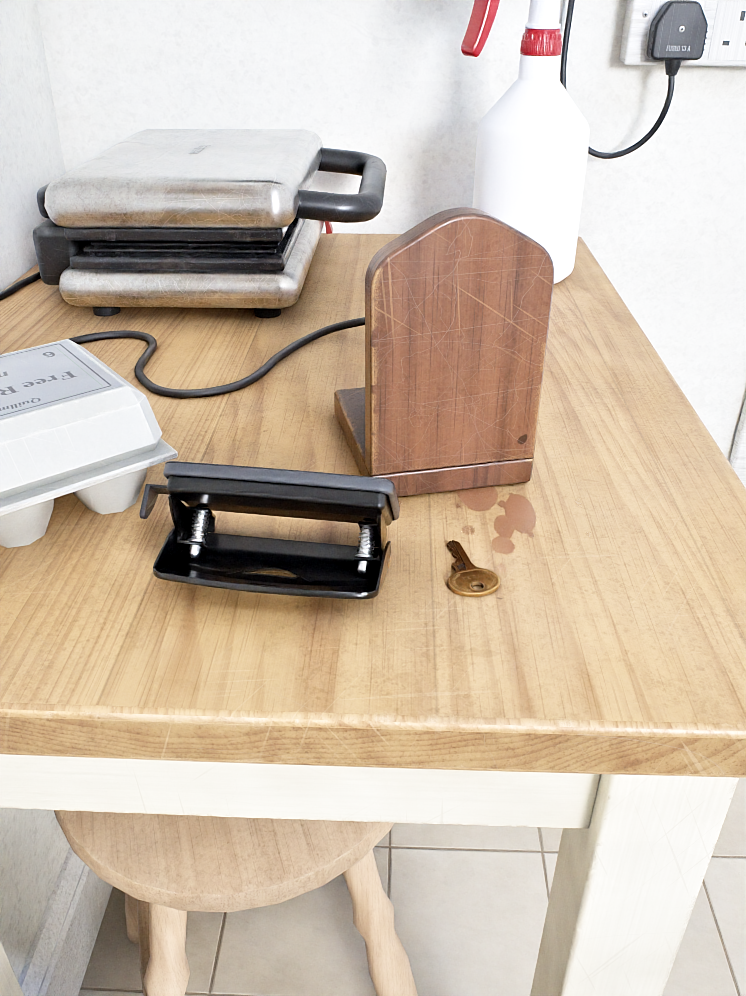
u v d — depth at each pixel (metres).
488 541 0.414
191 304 0.662
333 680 0.333
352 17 0.820
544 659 0.343
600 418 0.529
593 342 0.639
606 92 0.846
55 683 0.331
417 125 0.870
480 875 1.071
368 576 0.382
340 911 1.029
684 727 0.312
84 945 0.960
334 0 0.813
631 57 0.799
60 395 0.397
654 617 0.365
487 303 0.398
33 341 0.640
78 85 0.861
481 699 0.324
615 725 0.313
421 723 0.315
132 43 0.839
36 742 0.328
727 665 0.340
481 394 0.423
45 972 0.857
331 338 0.645
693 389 1.012
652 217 0.909
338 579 0.375
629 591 0.381
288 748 0.324
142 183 0.620
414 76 0.845
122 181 0.623
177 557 0.395
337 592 0.353
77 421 0.390
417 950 0.988
